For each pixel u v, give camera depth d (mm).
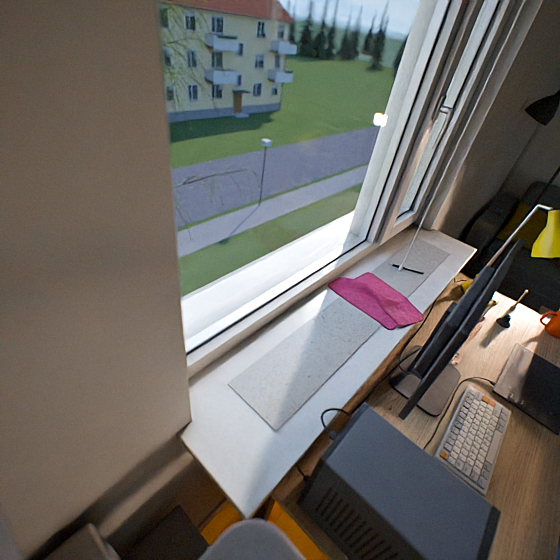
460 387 1033
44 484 465
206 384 782
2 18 208
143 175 334
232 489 621
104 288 369
